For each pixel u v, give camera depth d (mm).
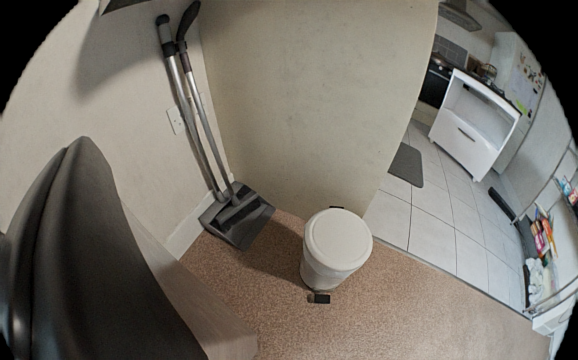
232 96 456
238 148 635
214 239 730
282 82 362
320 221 454
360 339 500
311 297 596
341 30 203
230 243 708
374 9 133
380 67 233
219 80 421
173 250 625
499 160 1043
